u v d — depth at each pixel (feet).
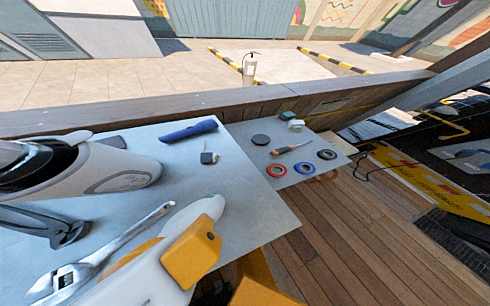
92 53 7.955
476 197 3.086
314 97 1.716
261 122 1.590
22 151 0.319
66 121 0.969
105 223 0.639
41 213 0.643
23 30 6.261
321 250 2.888
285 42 15.807
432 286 2.658
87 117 1.013
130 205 0.698
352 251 2.924
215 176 0.846
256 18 13.145
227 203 0.745
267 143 1.329
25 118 0.954
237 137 1.394
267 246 2.853
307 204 3.512
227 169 0.886
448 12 10.454
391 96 3.079
